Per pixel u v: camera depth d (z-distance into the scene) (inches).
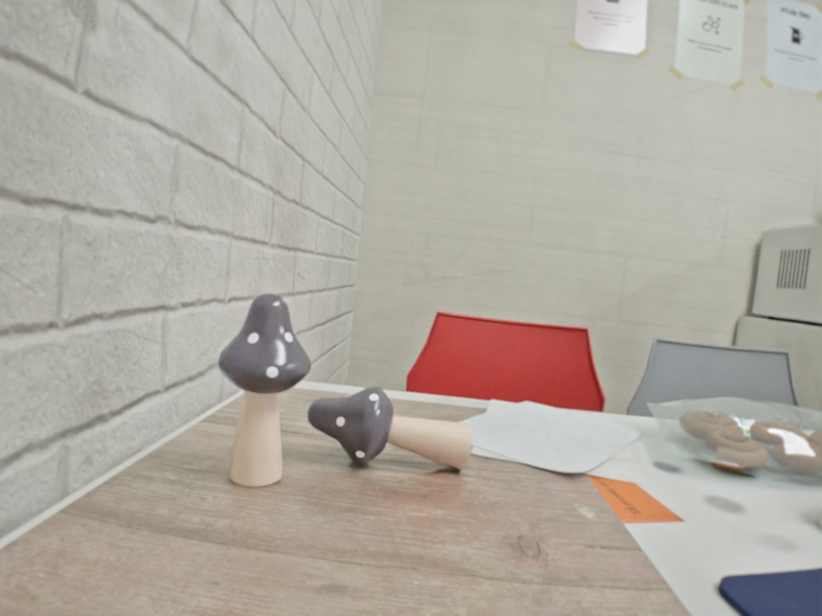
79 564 8.21
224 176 20.16
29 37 9.13
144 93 13.80
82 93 11.20
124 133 13.17
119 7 11.90
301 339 35.73
